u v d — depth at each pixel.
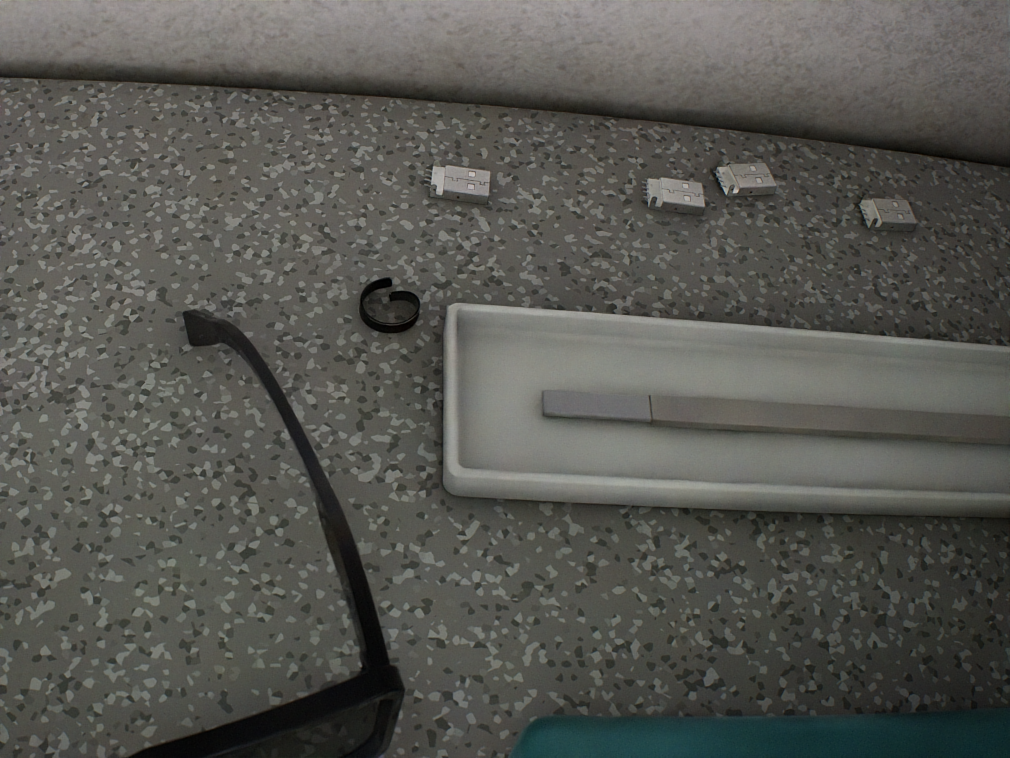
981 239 0.414
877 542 0.338
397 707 0.271
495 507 0.345
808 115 0.450
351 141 0.431
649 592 0.329
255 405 0.364
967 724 0.239
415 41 0.442
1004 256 0.410
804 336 0.370
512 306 0.389
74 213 0.408
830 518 0.343
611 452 0.353
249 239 0.403
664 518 0.343
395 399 0.366
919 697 0.308
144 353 0.374
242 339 0.339
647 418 0.356
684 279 0.397
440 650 0.319
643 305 0.390
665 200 0.412
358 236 0.405
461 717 0.307
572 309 0.388
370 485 0.349
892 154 0.440
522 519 0.343
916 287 0.399
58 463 0.350
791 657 0.317
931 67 0.424
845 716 0.244
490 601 0.327
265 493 0.346
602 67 0.444
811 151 0.438
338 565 0.298
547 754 0.239
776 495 0.336
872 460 0.352
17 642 0.317
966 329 0.388
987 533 0.339
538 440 0.355
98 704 0.307
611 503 0.344
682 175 0.427
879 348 0.371
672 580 0.331
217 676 0.313
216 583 0.329
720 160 0.432
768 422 0.355
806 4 0.410
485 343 0.376
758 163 0.426
